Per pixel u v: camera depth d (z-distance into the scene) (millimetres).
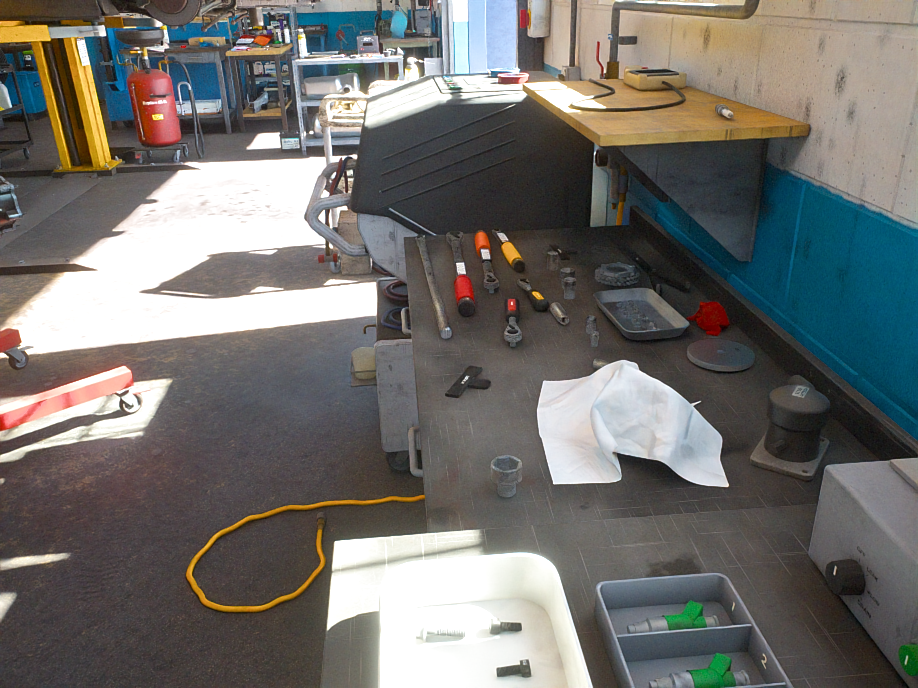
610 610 703
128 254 4728
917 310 985
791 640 672
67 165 6766
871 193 1064
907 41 974
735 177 1368
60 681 1791
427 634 672
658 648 646
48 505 2409
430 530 898
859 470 704
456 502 945
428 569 702
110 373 2828
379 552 790
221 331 3608
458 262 1668
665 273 1665
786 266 1305
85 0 4418
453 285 1636
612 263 1654
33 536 2273
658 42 1852
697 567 757
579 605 715
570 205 2092
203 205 5780
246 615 1957
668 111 1366
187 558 2161
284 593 2023
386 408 2313
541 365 1279
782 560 763
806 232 1236
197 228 5214
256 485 2469
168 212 5619
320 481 2479
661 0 1816
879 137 1040
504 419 1123
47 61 6619
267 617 1948
